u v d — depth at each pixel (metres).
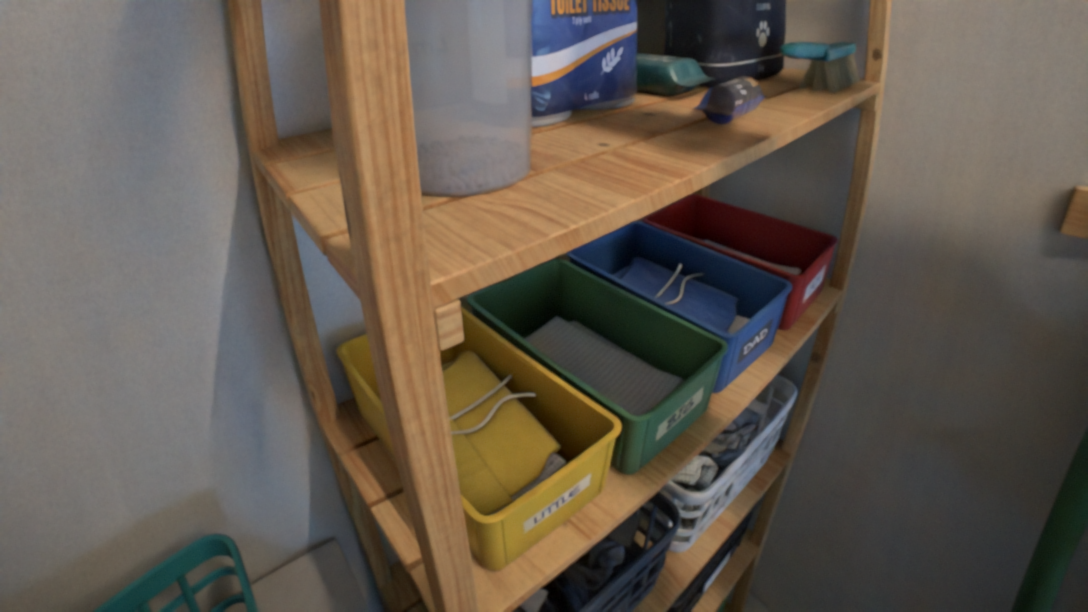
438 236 0.297
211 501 0.546
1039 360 0.590
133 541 0.492
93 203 0.430
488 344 0.624
